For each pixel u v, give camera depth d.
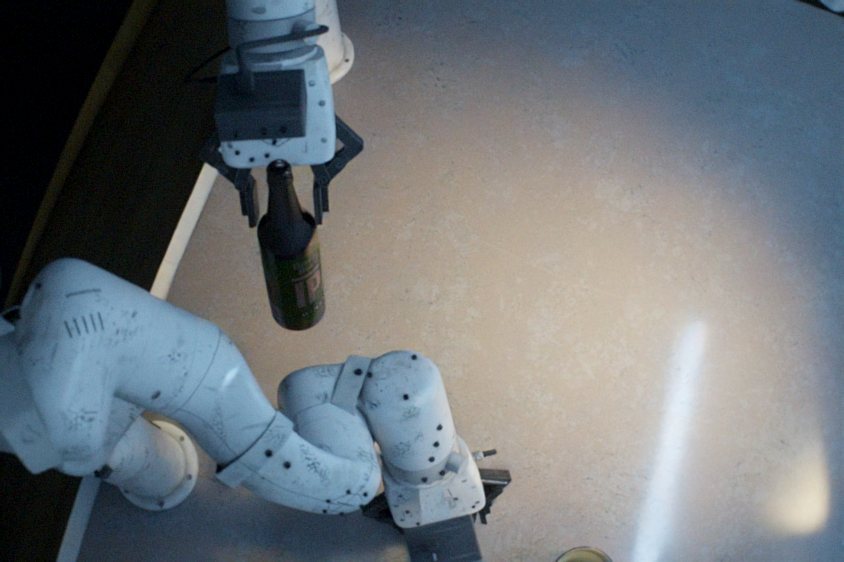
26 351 0.494
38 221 2.106
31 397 0.478
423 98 1.272
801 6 1.360
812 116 1.261
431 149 1.235
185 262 1.168
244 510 1.029
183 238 1.186
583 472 1.045
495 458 1.055
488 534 1.016
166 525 1.020
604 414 1.075
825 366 1.093
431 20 1.335
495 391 1.090
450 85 1.281
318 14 1.147
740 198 1.200
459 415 1.078
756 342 1.110
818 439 1.051
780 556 0.990
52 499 1.847
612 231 1.179
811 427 1.059
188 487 1.030
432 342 1.118
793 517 1.010
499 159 1.227
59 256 2.109
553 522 1.020
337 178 1.218
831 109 1.268
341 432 0.676
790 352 1.103
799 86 1.285
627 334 1.118
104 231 2.136
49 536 1.810
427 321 1.129
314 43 0.633
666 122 1.253
